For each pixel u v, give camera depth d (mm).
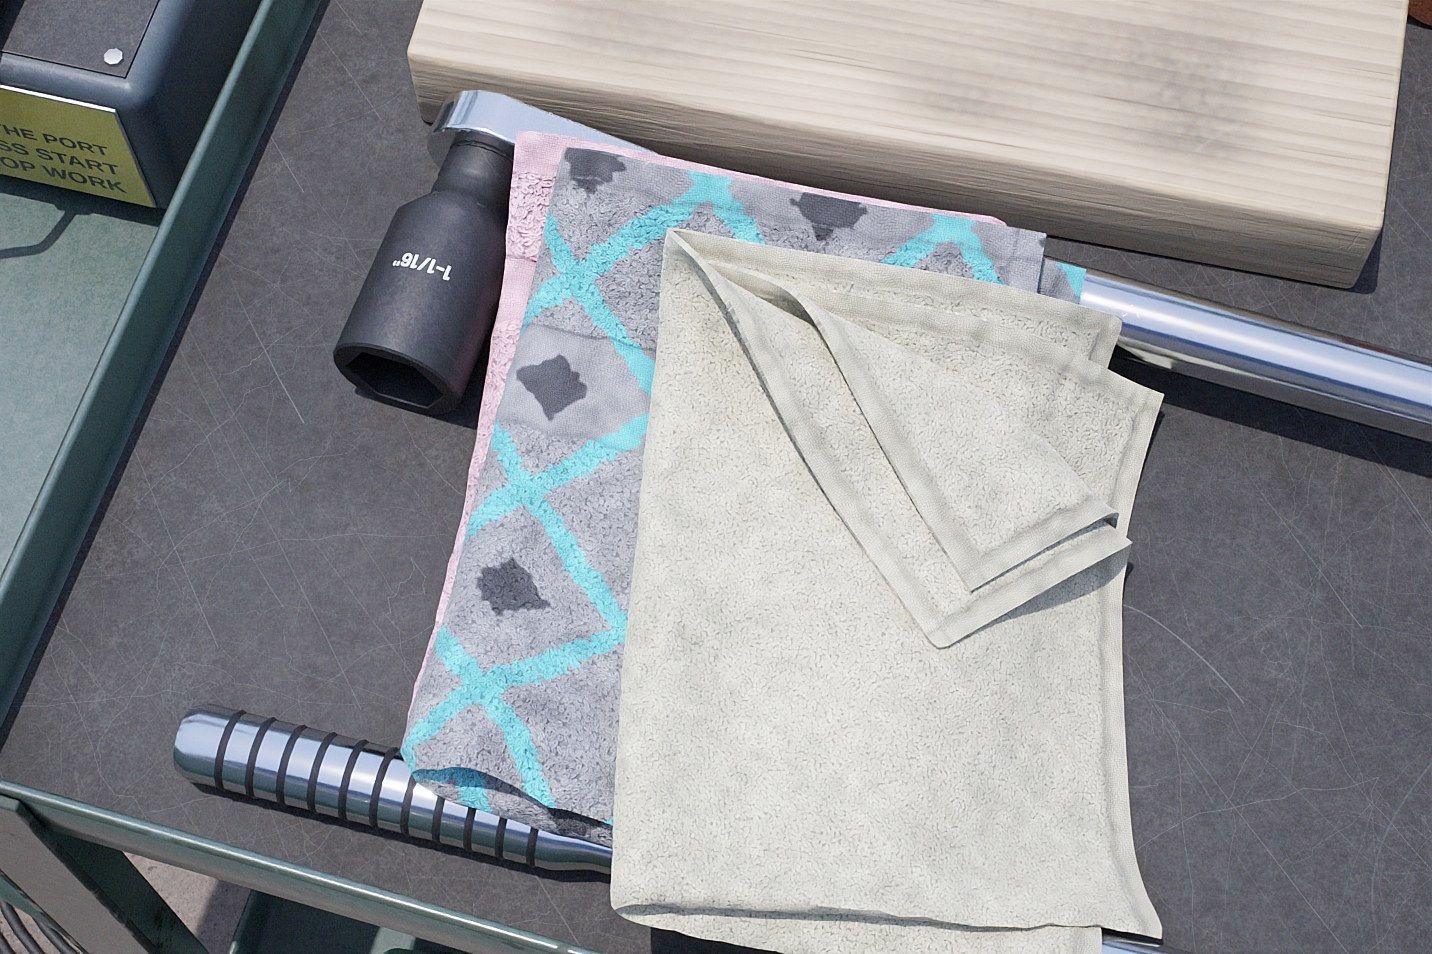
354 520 707
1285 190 707
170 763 675
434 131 726
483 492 672
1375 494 707
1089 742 668
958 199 738
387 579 699
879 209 676
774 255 682
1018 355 682
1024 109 721
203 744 655
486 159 721
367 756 654
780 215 681
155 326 724
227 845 635
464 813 646
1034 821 649
